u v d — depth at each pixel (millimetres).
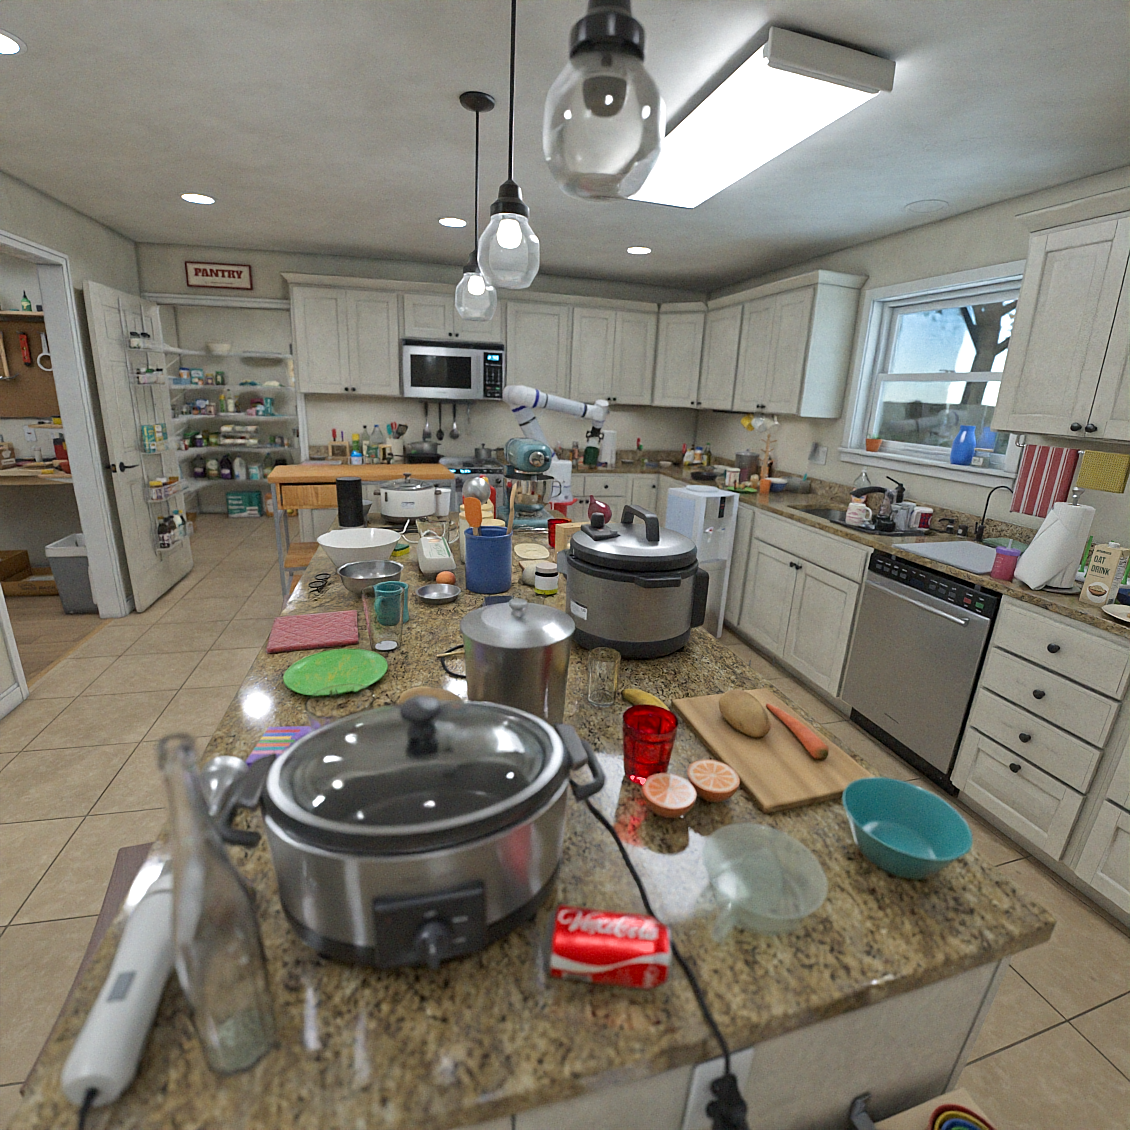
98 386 3190
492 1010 513
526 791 555
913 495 2992
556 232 3366
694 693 1109
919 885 668
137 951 491
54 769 2106
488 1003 519
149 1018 458
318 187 2703
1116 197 1738
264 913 598
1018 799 1852
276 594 4054
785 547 3055
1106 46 1321
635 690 1058
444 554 1732
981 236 2538
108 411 3246
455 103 1863
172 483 3936
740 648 3494
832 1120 678
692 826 758
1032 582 1854
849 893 655
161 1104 420
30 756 2168
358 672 1118
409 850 495
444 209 3003
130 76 1685
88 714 2477
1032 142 1865
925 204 2528
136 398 3607
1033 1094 1182
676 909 629
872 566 2459
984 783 1975
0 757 2147
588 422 5012
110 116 1950
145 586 3658
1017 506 2186
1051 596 1799
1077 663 1665
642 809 787
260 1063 456
